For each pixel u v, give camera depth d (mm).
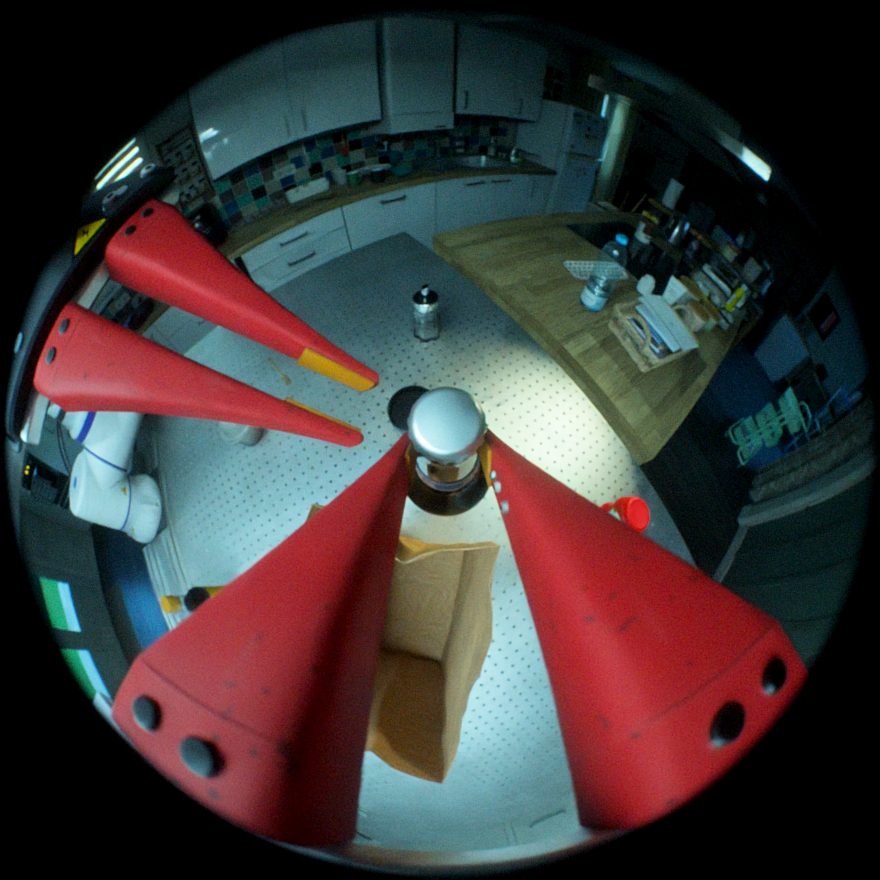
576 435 621
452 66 509
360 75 455
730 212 2207
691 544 1301
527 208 1740
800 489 719
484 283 819
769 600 542
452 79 623
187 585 453
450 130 1251
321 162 1119
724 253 843
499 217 1730
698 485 1443
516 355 698
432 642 463
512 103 891
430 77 583
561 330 707
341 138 1009
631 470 590
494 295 815
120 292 774
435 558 524
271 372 684
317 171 1169
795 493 763
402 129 934
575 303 753
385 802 256
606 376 656
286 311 68
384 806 246
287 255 1199
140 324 809
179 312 976
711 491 1422
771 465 1230
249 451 602
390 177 1200
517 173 1358
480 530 548
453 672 267
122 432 358
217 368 699
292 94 409
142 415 433
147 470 573
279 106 448
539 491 51
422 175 1200
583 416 639
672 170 1608
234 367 696
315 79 371
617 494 570
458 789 292
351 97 598
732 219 2298
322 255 1340
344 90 530
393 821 206
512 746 355
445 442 73
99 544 1127
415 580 507
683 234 928
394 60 392
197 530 524
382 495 54
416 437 74
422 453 77
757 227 1734
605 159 1747
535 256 841
